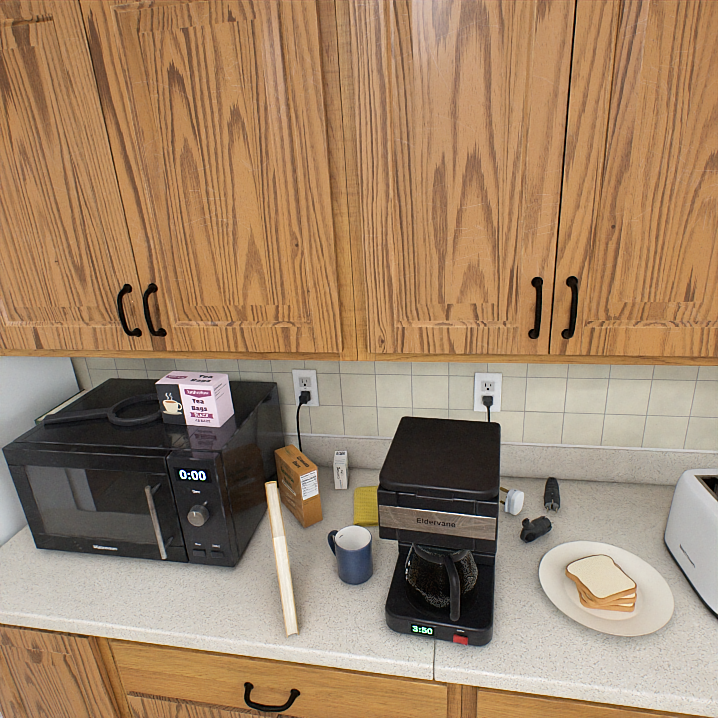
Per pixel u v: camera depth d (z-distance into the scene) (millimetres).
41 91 1003
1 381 1343
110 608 1110
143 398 1368
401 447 988
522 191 912
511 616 1030
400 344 1055
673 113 827
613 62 818
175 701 1148
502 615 1034
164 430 1206
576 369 1330
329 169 964
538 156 884
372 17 854
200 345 1143
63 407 1475
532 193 907
